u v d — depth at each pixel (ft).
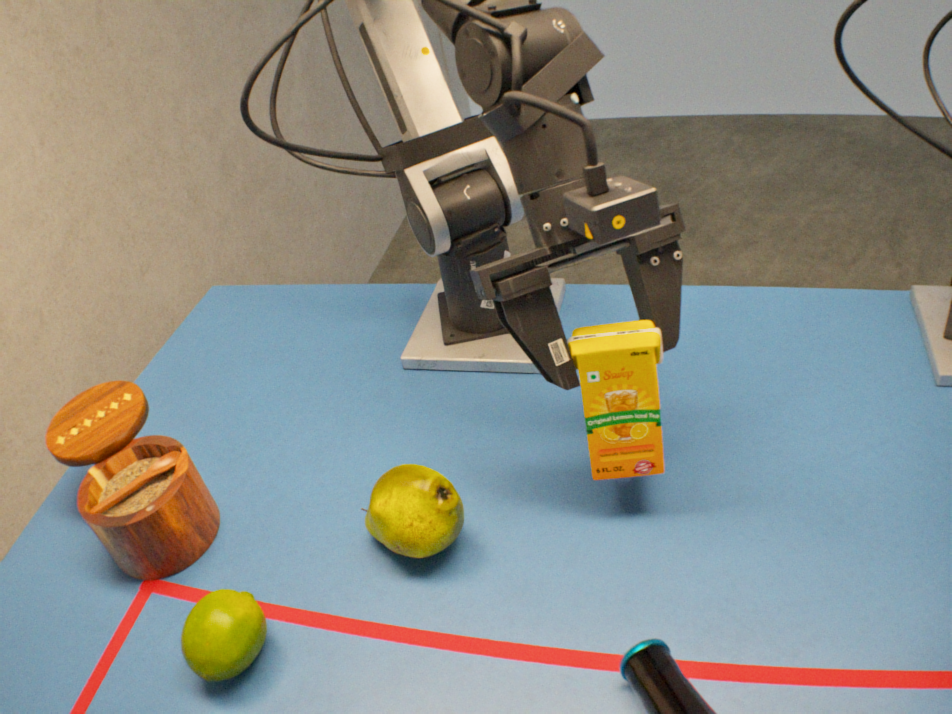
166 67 5.127
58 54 4.074
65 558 2.041
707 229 8.550
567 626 1.667
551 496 1.976
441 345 2.470
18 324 3.919
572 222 1.512
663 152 10.268
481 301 2.387
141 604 1.877
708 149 10.160
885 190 8.690
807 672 1.464
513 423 2.211
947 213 8.107
